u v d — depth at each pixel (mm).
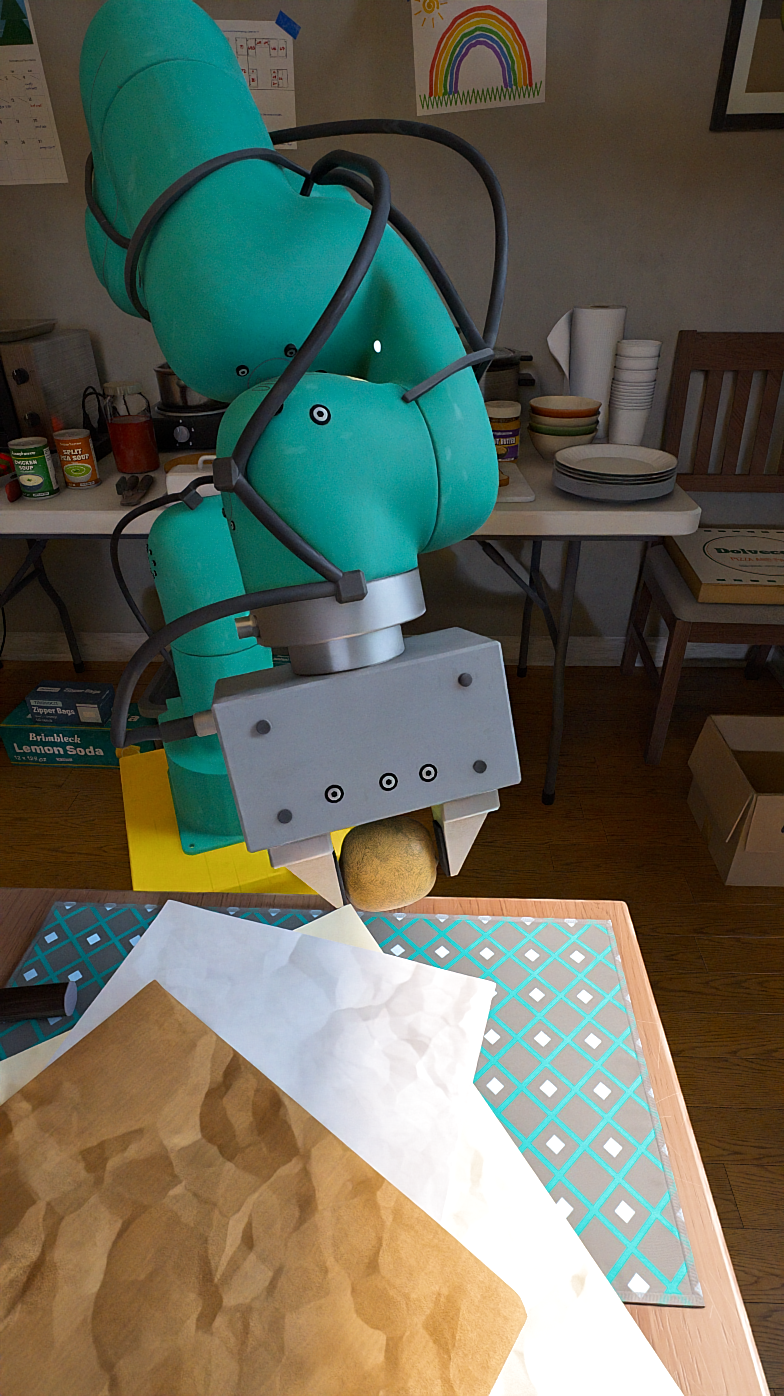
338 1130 393
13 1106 404
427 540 319
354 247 312
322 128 411
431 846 361
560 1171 377
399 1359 313
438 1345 317
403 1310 326
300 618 293
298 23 1533
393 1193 365
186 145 306
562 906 528
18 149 1667
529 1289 334
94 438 1645
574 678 2246
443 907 529
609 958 487
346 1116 399
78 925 515
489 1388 306
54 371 1642
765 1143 1097
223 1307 328
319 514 281
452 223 1713
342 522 284
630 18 1509
